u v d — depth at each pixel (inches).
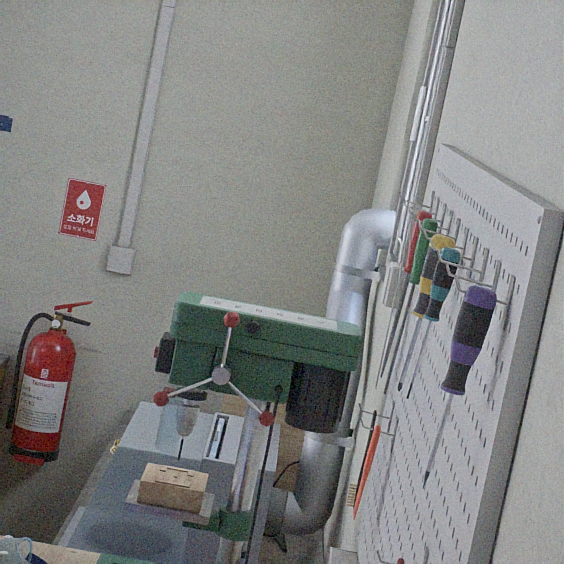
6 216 185.69
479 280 67.99
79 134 184.95
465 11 112.37
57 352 181.56
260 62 184.98
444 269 71.68
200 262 187.52
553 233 55.13
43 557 120.30
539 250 55.18
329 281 188.59
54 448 184.17
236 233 187.31
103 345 188.16
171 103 185.05
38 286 186.90
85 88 184.33
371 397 128.29
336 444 135.99
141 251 187.01
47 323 187.49
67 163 185.29
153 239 186.90
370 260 146.06
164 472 116.31
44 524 190.47
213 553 129.91
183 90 184.93
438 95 115.02
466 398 65.52
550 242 55.17
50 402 182.20
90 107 184.63
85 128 184.90
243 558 118.55
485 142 84.07
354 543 116.53
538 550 48.50
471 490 58.85
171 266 187.41
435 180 99.75
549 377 52.38
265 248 187.71
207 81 184.94
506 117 77.32
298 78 185.44
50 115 184.51
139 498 113.17
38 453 182.64
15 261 186.40
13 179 185.20
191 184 186.33
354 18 184.91
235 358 112.87
